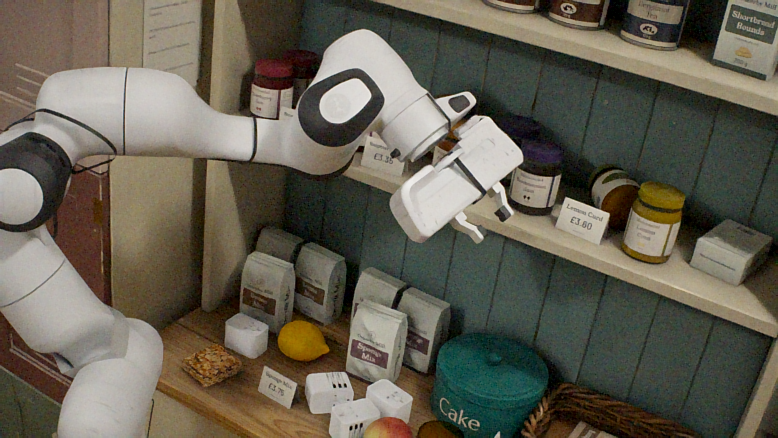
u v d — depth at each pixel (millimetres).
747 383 1482
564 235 1346
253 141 1188
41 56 1470
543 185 1369
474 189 1154
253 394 1568
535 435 1468
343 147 1114
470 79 1564
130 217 1577
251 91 1583
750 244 1304
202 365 1587
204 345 1678
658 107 1406
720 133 1368
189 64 1573
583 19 1264
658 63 1158
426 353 1663
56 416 1819
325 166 1177
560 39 1213
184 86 1080
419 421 1565
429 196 1132
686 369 1533
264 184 1794
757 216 1380
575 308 1609
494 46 1518
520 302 1666
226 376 1589
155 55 1488
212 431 1577
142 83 1044
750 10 1146
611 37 1255
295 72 1628
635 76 1409
